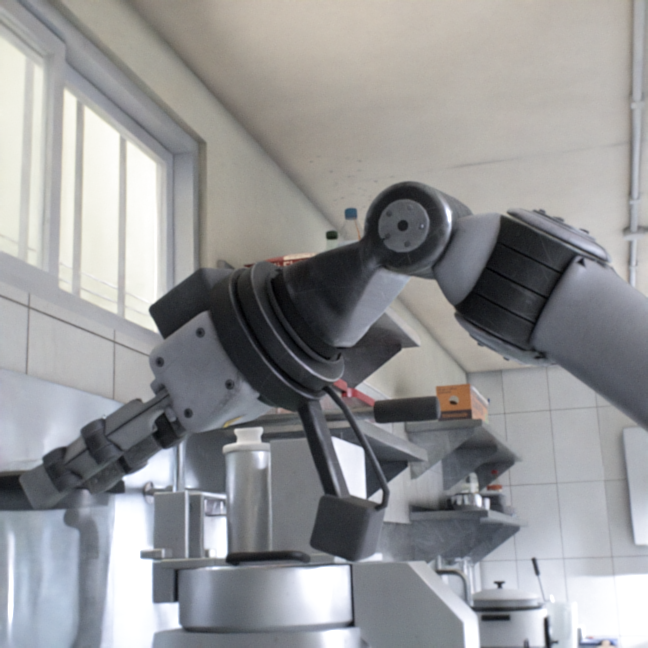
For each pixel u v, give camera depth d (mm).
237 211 2267
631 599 5155
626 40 2023
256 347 412
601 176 2755
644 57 2096
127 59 1789
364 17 1902
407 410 1275
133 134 1930
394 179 2723
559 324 367
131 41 1813
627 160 2649
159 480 1716
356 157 2564
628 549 5211
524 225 378
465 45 2020
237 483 1377
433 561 4124
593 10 1906
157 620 1656
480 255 387
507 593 3785
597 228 3200
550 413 5476
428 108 2298
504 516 4152
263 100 2229
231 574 1200
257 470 1381
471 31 1967
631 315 355
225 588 1200
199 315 428
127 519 1591
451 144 2504
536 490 5409
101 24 1704
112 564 1530
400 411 1278
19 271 1447
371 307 427
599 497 5308
